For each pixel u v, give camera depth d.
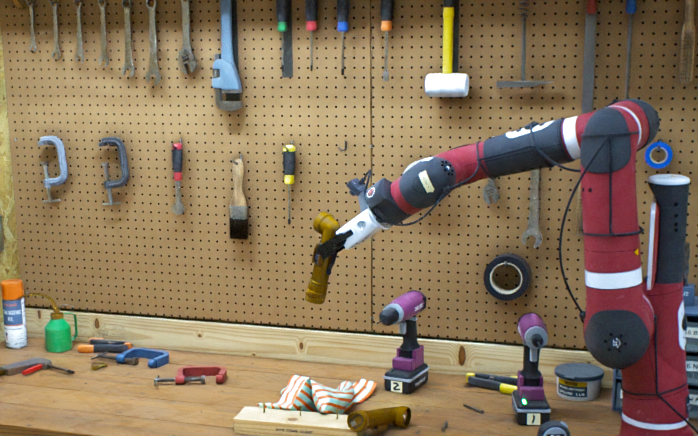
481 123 3.051
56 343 3.534
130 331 3.574
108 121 3.439
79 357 3.491
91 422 2.962
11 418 3.007
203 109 3.322
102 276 3.570
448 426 2.860
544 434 2.667
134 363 3.388
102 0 3.329
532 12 2.941
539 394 2.857
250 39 3.223
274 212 3.318
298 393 2.892
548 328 3.115
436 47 3.047
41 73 3.481
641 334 2.357
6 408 3.081
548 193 3.032
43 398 3.148
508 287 3.128
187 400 3.098
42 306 3.674
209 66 3.285
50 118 3.506
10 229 3.678
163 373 3.321
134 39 3.347
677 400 2.532
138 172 3.443
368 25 3.097
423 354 3.159
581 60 2.926
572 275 3.060
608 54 2.900
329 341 3.345
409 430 2.842
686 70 2.813
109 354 3.510
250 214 3.346
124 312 3.572
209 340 3.483
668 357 2.525
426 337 3.269
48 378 3.310
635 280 2.328
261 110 3.260
